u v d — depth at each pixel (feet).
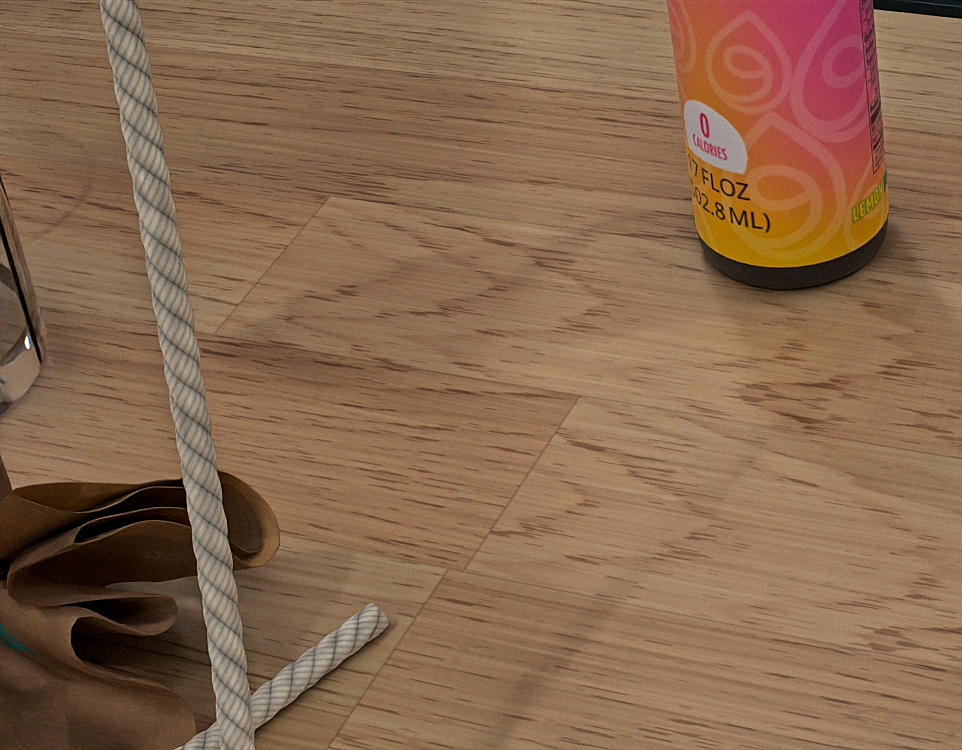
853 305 2.217
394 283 2.350
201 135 2.619
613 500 2.058
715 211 2.227
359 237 2.420
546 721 1.870
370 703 1.914
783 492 2.034
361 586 2.022
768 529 2.001
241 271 2.406
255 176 2.538
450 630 1.965
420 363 2.246
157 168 1.522
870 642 1.882
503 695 1.899
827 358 2.163
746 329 2.213
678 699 1.867
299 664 1.924
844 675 1.859
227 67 2.725
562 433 2.137
